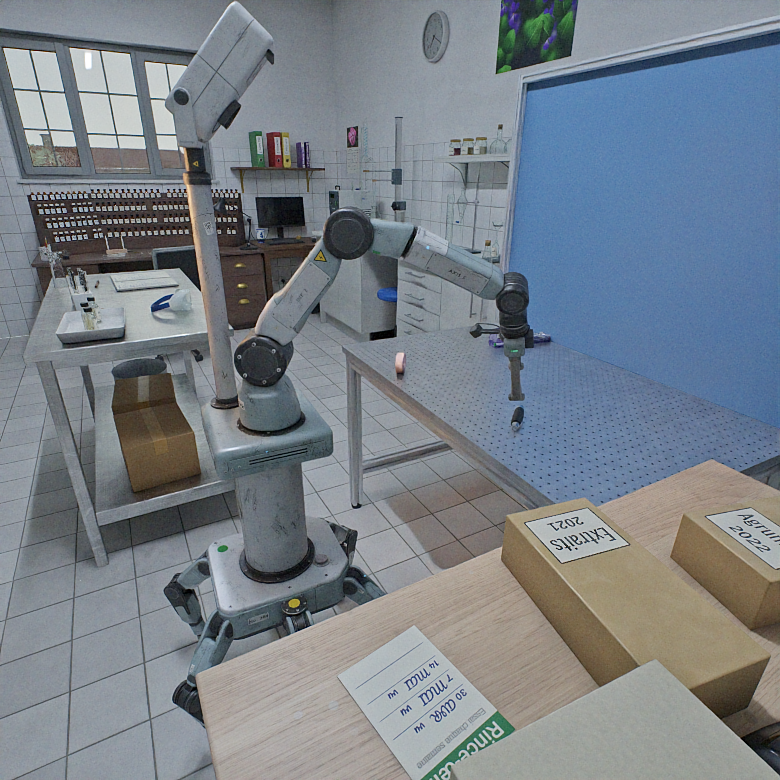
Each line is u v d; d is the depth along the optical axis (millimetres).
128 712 1402
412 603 604
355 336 4509
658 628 484
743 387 1420
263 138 4963
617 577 545
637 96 1540
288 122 5020
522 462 1187
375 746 453
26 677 1496
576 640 533
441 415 1415
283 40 4741
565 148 1814
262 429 1156
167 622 1683
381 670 521
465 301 2866
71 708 1411
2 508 2242
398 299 3552
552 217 1926
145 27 4219
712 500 802
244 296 4673
